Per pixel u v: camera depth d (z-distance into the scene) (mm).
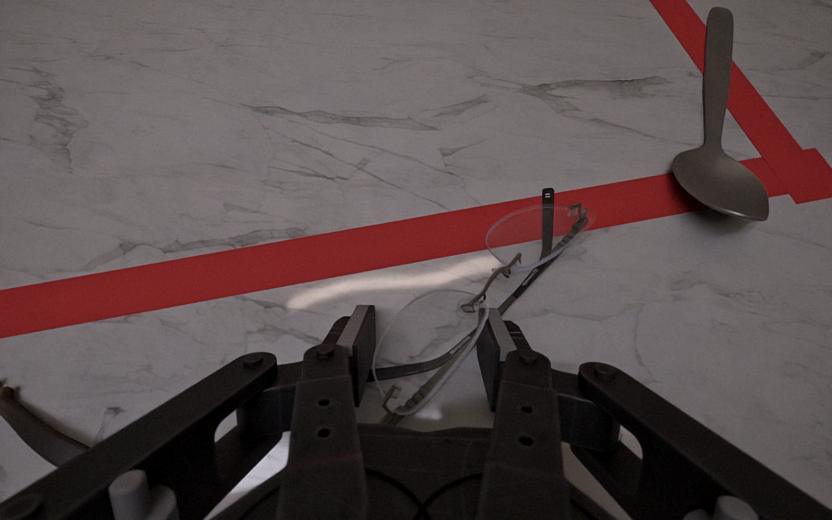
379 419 143
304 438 64
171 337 157
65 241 176
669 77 216
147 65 225
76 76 221
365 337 126
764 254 170
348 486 52
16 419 139
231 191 187
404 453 69
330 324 159
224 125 205
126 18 243
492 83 216
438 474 64
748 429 141
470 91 213
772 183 185
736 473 64
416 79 218
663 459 72
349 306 162
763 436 140
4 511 54
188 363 153
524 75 218
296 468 55
